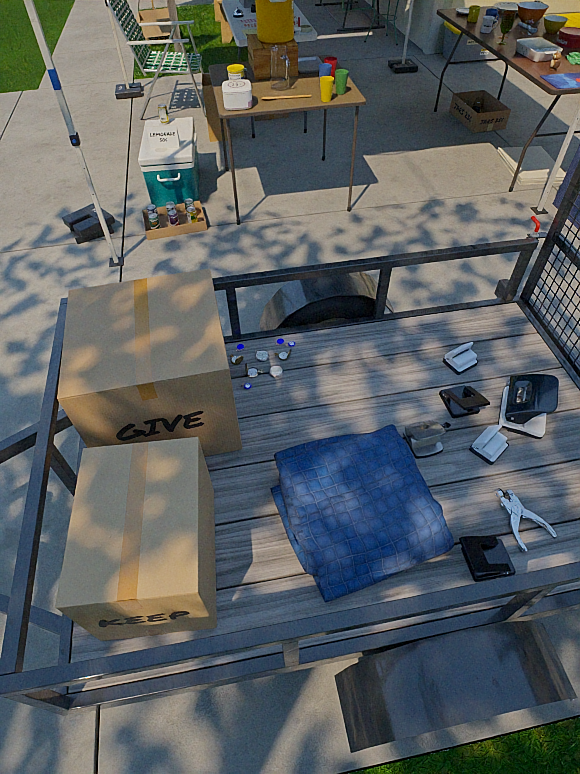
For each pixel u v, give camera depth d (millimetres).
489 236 3158
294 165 3820
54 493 2049
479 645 1145
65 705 1166
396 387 1806
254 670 1226
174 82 5036
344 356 1911
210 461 1623
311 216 3349
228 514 1502
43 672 970
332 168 3776
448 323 2016
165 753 1475
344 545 1307
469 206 3392
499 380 1817
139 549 1119
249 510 1509
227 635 1009
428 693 1107
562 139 4030
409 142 4036
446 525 1355
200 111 4537
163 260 3068
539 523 1454
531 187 3542
